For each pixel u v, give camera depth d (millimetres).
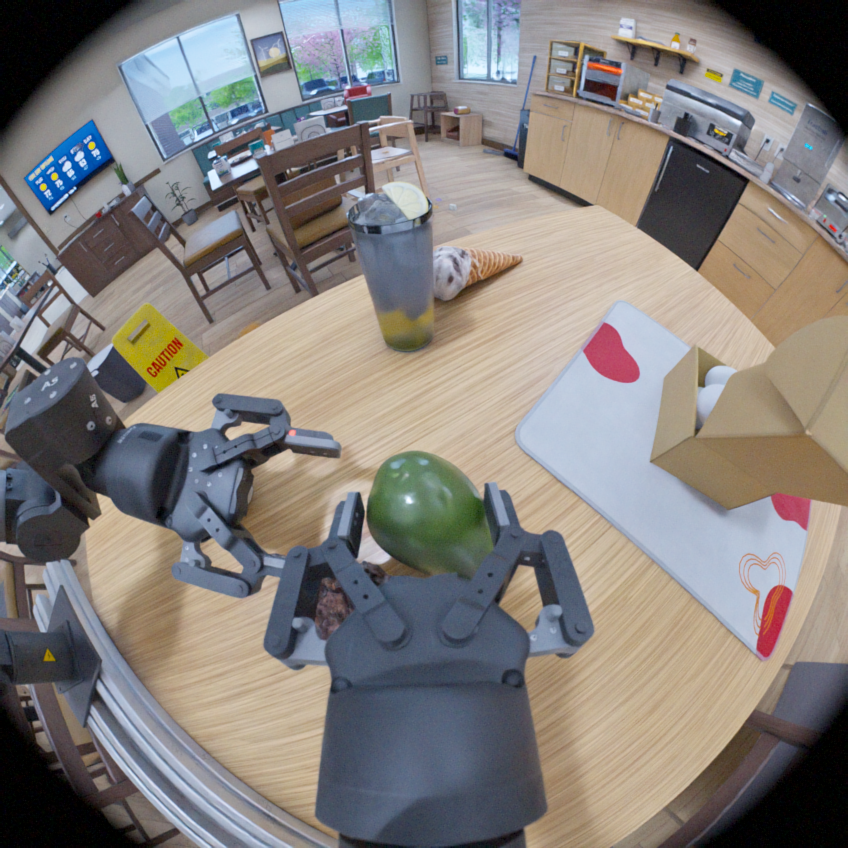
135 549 247
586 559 227
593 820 94
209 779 110
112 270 2262
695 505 230
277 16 1186
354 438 297
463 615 98
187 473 166
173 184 2107
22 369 2029
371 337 357
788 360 94
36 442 91
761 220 786
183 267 1183
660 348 323
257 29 1234
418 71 2502
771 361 109
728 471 189
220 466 172
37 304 941
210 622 214
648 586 206
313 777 142
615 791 109
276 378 340
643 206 1456
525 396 305
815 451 76
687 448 208
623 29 721
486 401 306
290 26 1366
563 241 444
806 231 564
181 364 933
